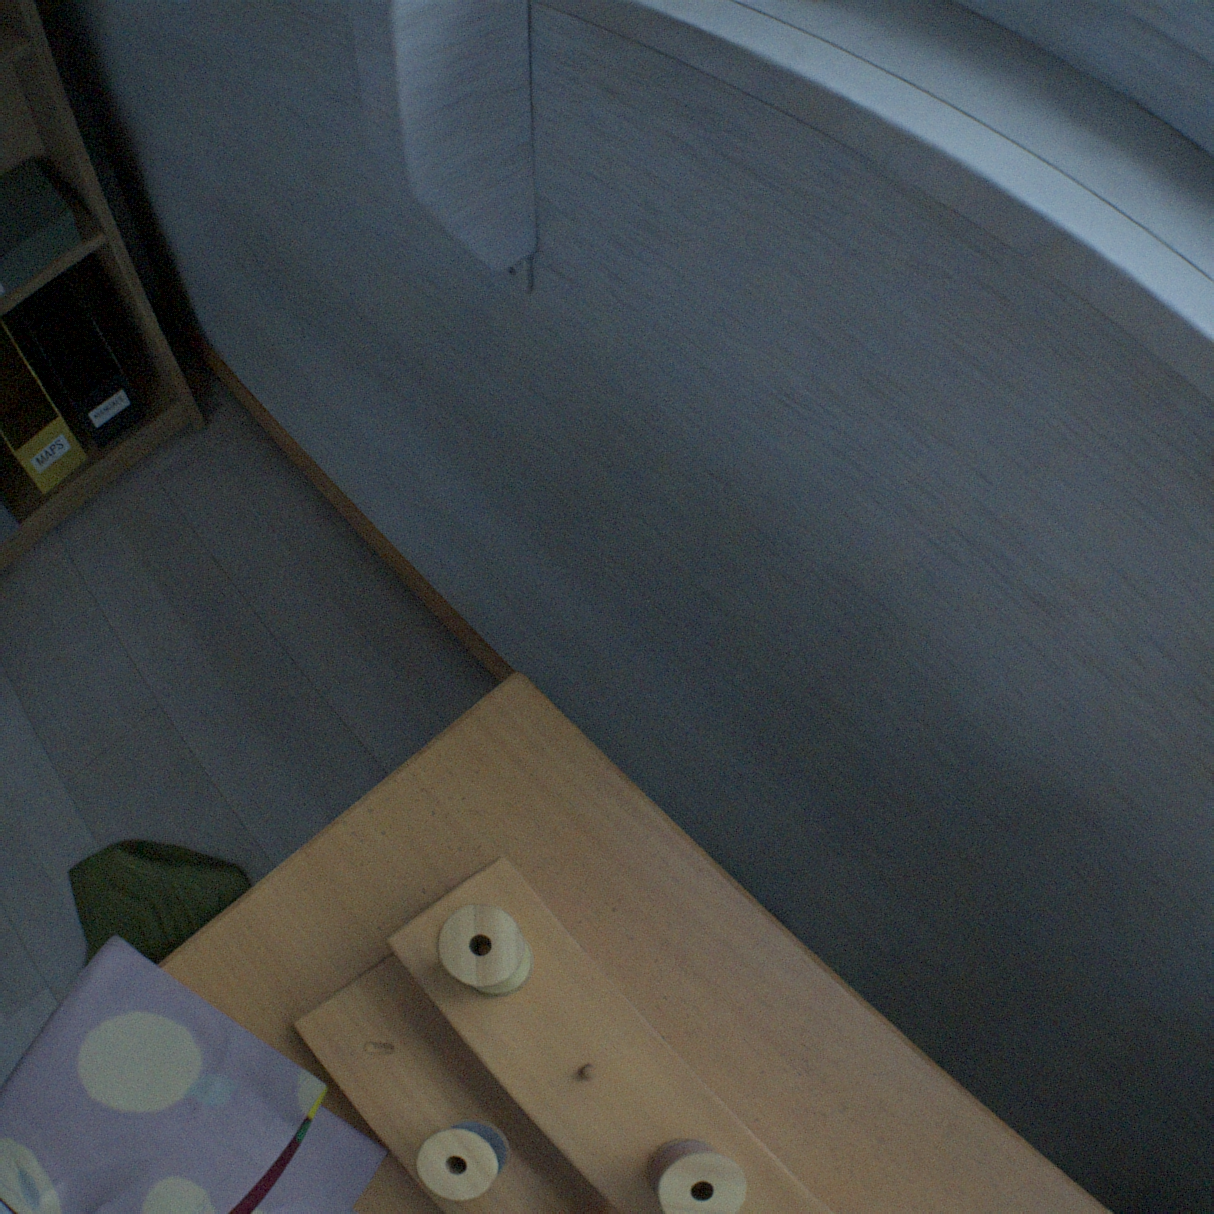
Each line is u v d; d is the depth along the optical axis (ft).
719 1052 1.084
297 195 2.295
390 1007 1.055
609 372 1.698
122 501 4.392
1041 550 1.125
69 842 3.506
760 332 1.297
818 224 1.067
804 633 1.765
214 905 3.409
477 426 2.374
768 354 1.317
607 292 1.526
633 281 1.449
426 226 1.857
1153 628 1.033
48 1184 0.857
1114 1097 1.932
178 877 3.422
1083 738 1.277
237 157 2.465
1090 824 1.385
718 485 1.665
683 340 1.455
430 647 4.031
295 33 1.688
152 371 4.474
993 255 0.894
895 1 0.933
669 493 1.825
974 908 1.923
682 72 1.046
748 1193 0.875
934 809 1.792
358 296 2.431
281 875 1.183
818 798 2.220
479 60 1.163
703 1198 0.756
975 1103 1.036
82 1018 1.019
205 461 4.517
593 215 1.405
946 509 1.230
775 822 2.566
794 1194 0.873
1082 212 0.717
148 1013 1.042
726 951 1.152
